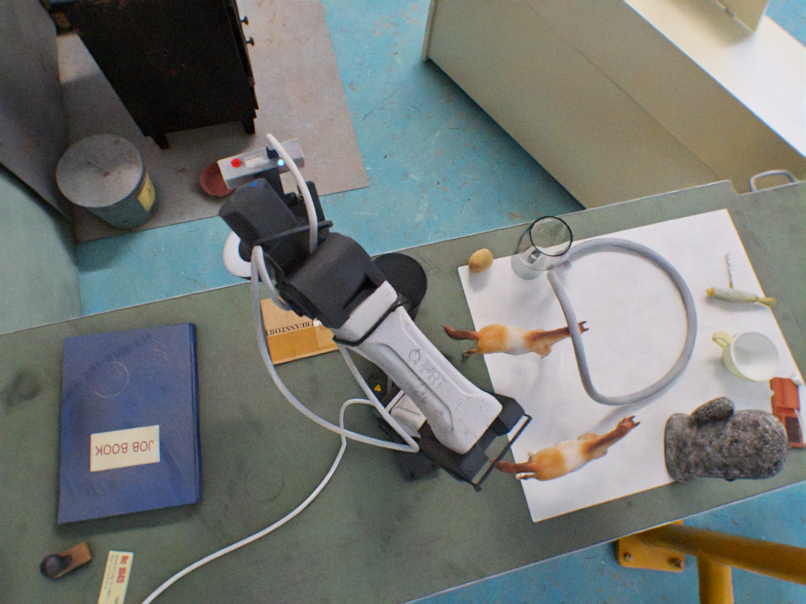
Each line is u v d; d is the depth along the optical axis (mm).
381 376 1000
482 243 1104
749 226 1161
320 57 2334
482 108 2287
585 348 1054
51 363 974
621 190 1959
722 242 1144
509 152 2271
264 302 1030
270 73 2292
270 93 2264
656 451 1006
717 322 1090
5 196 1612
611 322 1073
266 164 593
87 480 899
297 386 994
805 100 1398
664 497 984
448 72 2308
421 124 2279
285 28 2365
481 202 2193
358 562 916
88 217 2049
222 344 1006
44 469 923
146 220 2043
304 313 518
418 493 955
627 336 1067
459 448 534
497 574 927
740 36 1444
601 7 1520
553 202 2217
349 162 2197
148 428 930
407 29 2416
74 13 1480
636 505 977
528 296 1076
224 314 1022
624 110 1714
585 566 1825
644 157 1775
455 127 2287
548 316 1067
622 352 1057
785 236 1172
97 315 1005
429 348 525
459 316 1055
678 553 1829
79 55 2250
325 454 963
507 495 965
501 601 1775
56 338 987
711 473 878
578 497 972
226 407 974
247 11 2376
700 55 1415
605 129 1828
